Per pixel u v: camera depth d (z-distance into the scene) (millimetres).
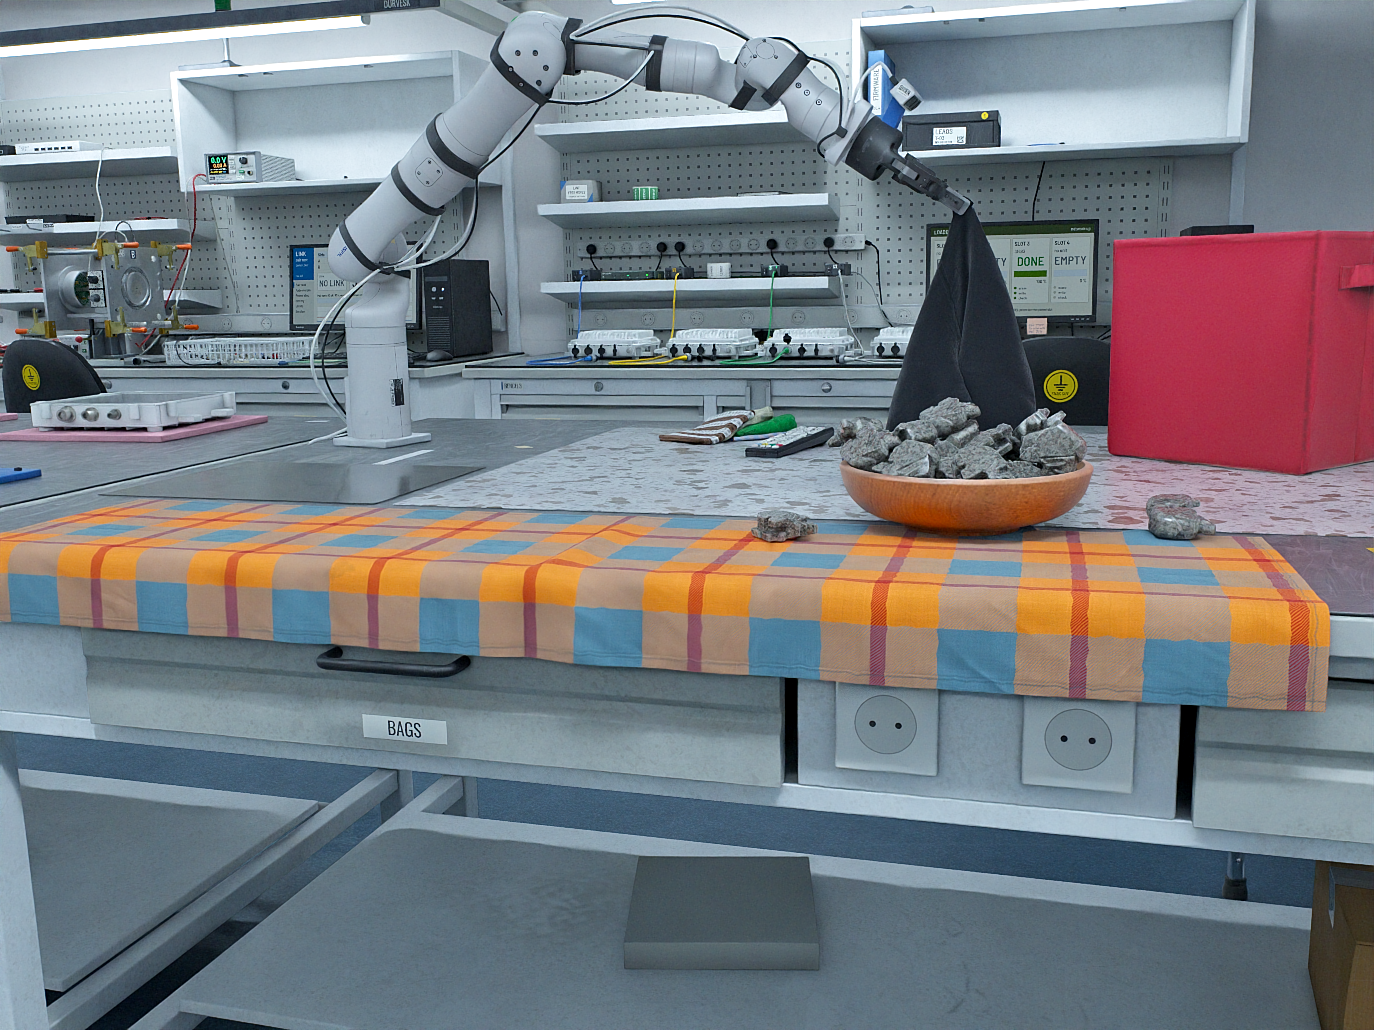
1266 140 4049
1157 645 928
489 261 4867
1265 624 908
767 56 1701
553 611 1061
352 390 1968
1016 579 1011
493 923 1824
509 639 1079
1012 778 1020
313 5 4271
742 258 4529
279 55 4961
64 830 2171
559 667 1099
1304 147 4022
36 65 5279
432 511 1377
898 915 1825
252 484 1595
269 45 4966
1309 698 904
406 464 1761
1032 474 1167
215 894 1970
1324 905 1560
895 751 1034
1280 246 1477
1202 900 1851
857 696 1035
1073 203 4187
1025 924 1792
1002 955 1711
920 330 1718
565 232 4698
